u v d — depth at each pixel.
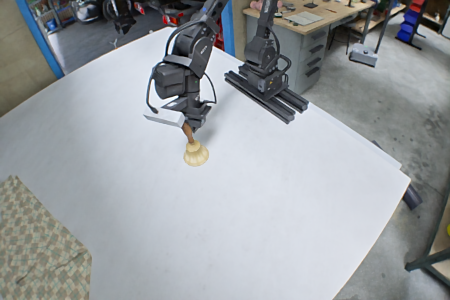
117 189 0.602
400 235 1.233
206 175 0.635
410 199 1.315
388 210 0.535
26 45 0.863
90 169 0.647
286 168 0.644
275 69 0.775
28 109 0.887
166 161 0.669
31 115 0.852
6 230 0.457
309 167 0.643
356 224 0.519
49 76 1.057
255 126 0.756
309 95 2.184
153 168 0.652
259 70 0.750
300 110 0.780
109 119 0.803
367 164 0.639
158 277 0.445
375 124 1.906
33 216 0.512
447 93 2.236
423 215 1.301
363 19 3.201
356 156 0.661
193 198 0.587
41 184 0.600
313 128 0.744
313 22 1.668
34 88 1.014
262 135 0.729
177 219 0.546
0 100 0.869
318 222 0.532
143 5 3.261
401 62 2.676
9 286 0.356
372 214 0.533
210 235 0.519
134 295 0.411
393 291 1.003
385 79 2.385
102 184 0.611
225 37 2.038
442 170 1.531
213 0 0.417
